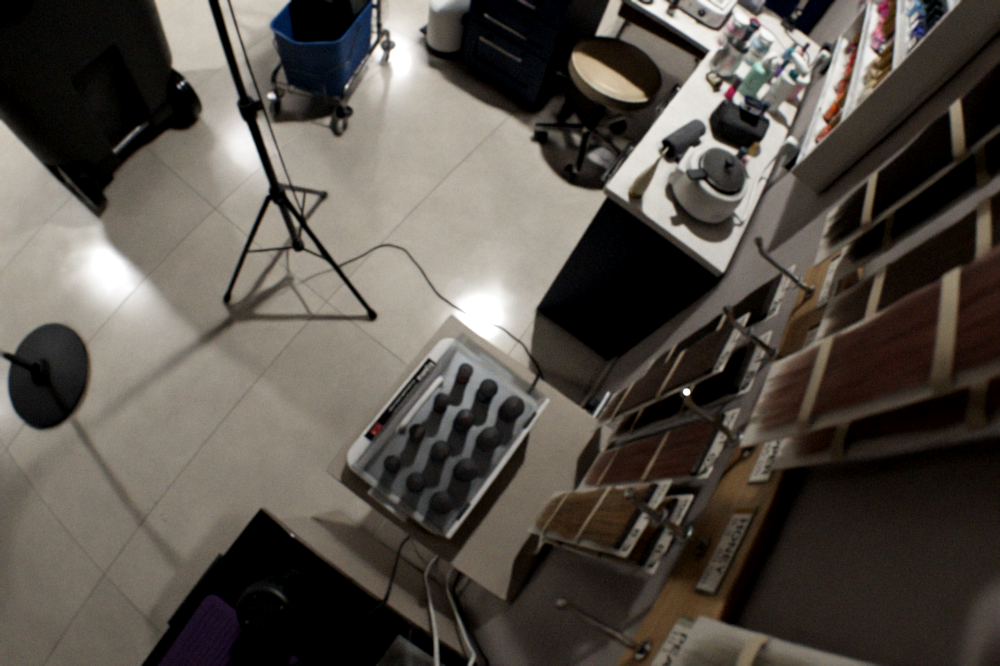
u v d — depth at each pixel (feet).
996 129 0.893
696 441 1.868
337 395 5.099
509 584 2.978
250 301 5.264
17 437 4.085
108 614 3.720
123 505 4.186
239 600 1.808
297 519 2.874
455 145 6.528
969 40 1.510
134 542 4.081
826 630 0.856
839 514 1.079
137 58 4.447
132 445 4.430
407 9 7.410
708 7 4.508
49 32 3.202
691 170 3.354
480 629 3.080
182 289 5.144
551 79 6.560
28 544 3.715
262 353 5.091
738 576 1.204
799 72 3.901
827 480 1.213
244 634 2.035
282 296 5.360
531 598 2.703
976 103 0.988
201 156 5.786
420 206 6.093
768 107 4.028
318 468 4.791
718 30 4.726
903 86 1.891
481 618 3.251
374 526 4.693
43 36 3.164
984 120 0.934
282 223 5.672
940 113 1.676
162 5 6.664
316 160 6.066
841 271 1.617
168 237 5.321
